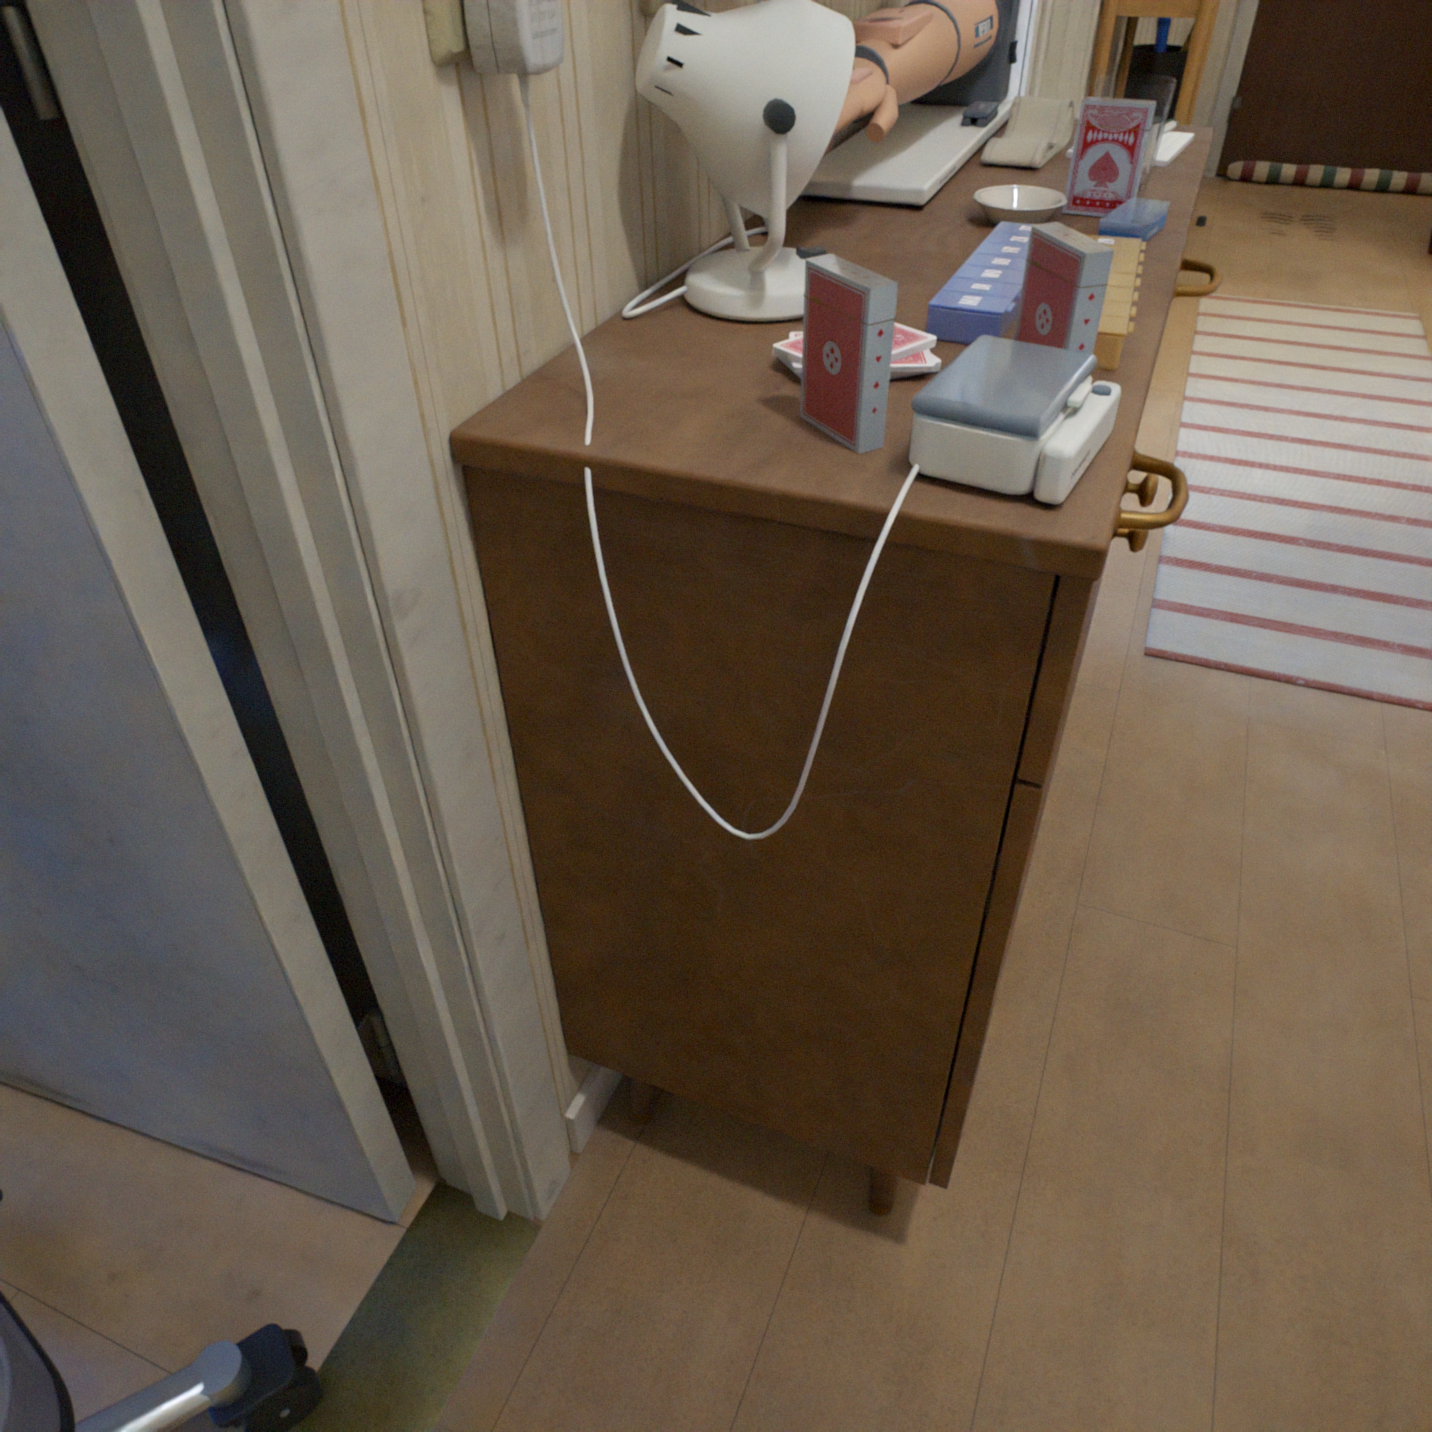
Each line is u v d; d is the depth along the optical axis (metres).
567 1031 1.022
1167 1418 0.928
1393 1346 0.968
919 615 0.591
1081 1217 1.065
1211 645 1.802
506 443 0.623
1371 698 1.687
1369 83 3.934
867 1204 1.079
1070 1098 1.166
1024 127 1.166
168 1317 1.007
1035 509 0.547
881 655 0.617
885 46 0.935
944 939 0.740
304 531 0.584
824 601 0.611
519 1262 1.040
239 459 0.562
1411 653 1.775
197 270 0.497
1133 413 0.636
